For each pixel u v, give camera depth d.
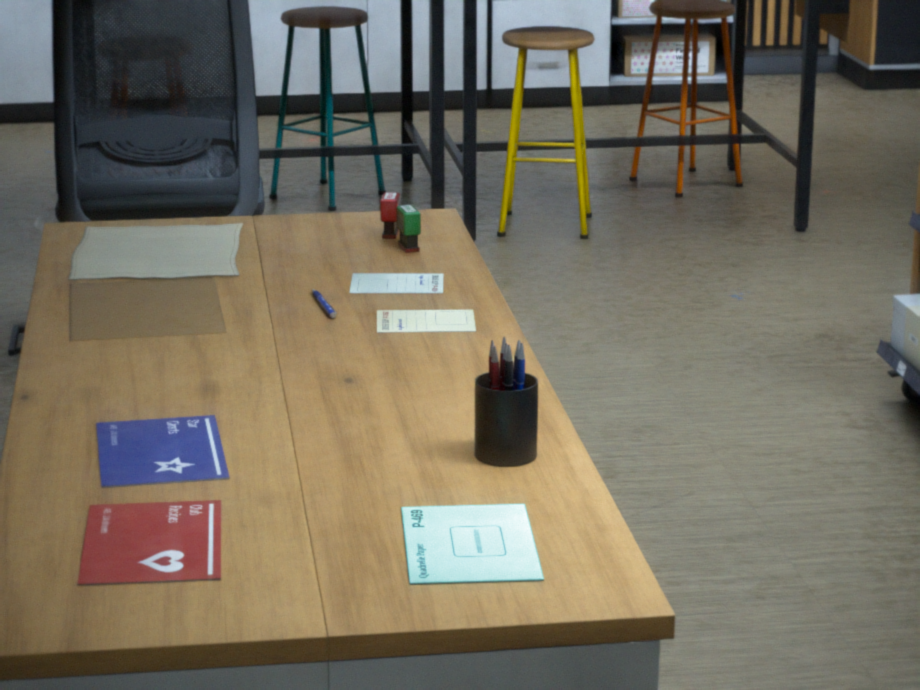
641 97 8.694
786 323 5.884
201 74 5.113
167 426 2.576
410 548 2.228
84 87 5.105
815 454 4.932
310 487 2.397
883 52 8.885
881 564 4.340
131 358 2.829
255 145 5.199
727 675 3.873
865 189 7.335
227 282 3.165
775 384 5.399
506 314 3.015
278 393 2.697
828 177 7.499
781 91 8.946
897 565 4.335
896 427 5.102
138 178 5.166
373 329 2.949
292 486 2.399
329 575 2.170
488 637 2.062
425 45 8.428
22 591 2.131
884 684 3.837
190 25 5.044
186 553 2.216
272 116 8.459
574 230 6.815
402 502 2.355
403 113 7.348
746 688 3.824
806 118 6.675
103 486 2.393
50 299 3.083
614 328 5.840
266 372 2.775
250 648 2.030
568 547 2.238
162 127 5.158
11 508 2.337
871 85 8.978
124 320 2.987
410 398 2.679
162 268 3.232
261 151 6.899
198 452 2.493
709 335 5.781
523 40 6.549
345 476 2.428
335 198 7.206
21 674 2.006
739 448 4.969
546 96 8.637
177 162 5.181
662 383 5.406
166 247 3.346
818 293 6.156
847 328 5.841
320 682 2.052
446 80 8.486
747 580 4.267
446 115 8.477
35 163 7.697
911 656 3.943
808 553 4.394
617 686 2.100
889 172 7.573
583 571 2.180
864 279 6.293
